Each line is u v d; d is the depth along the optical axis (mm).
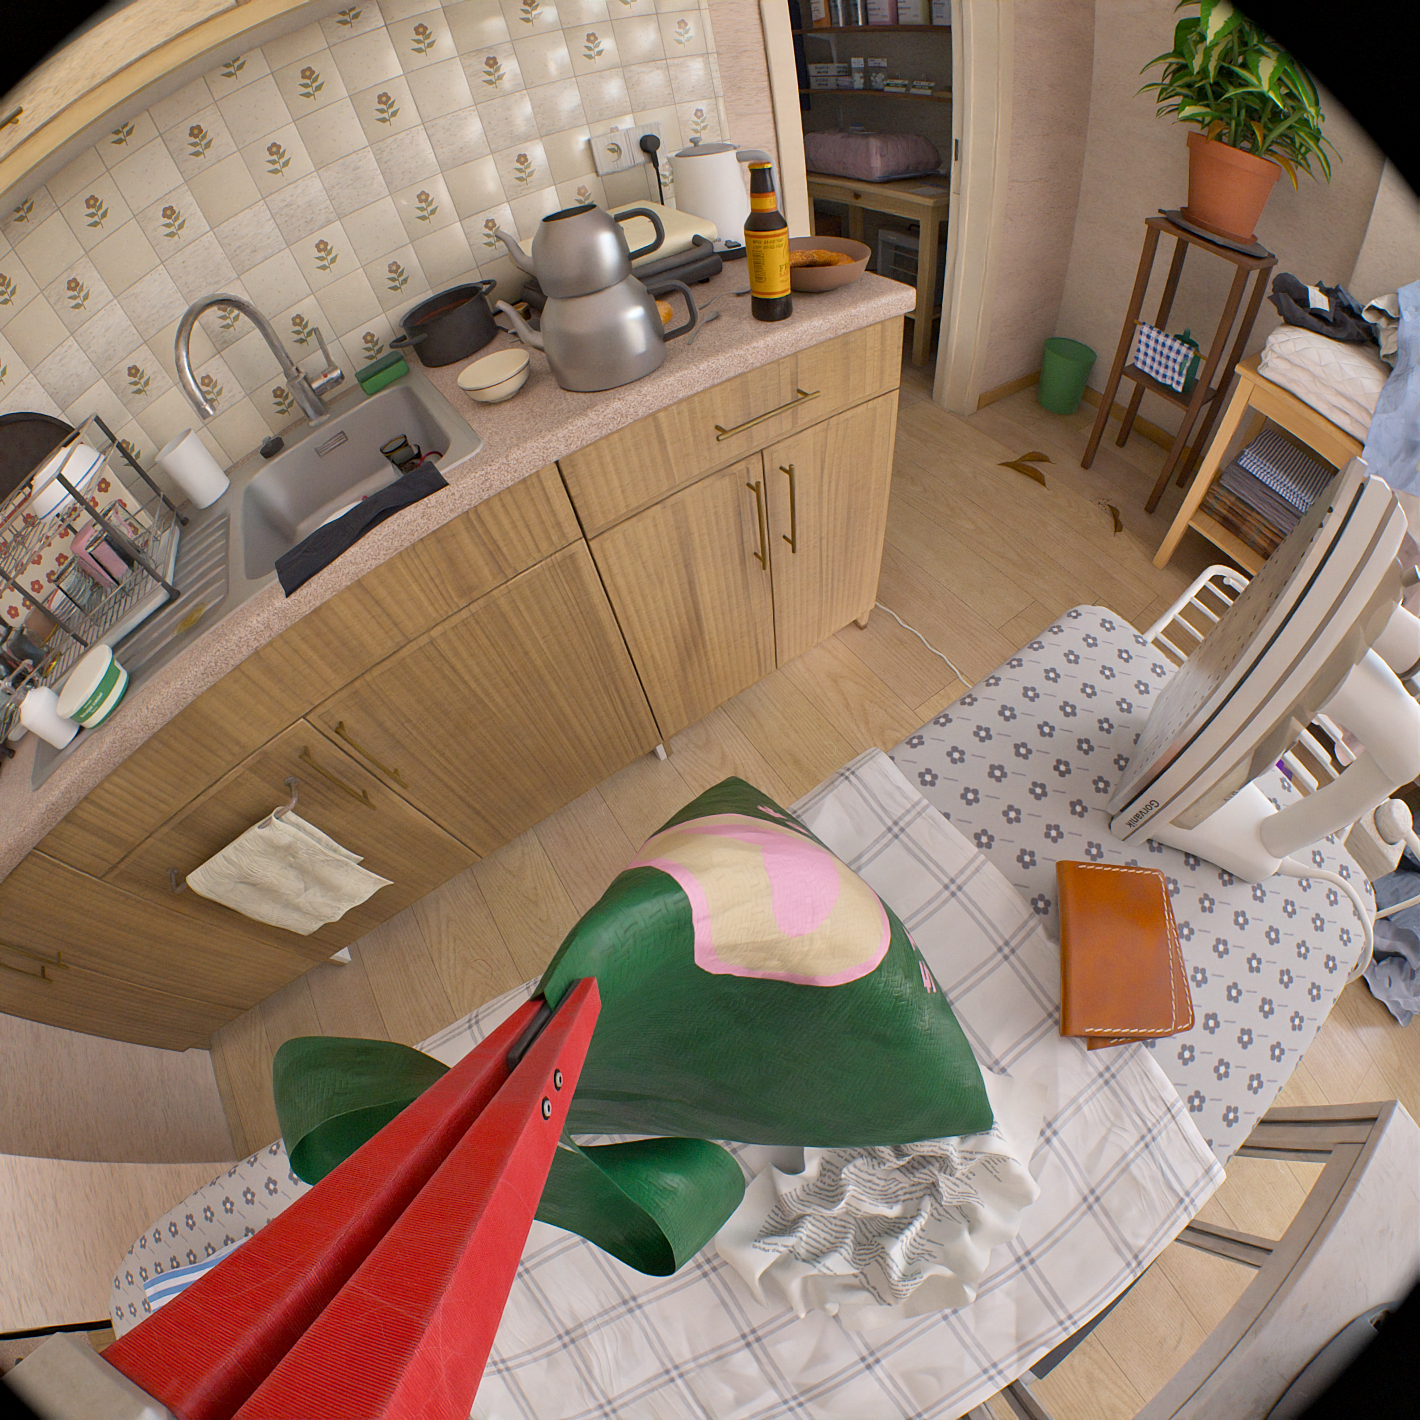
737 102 838
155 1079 1034
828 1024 232
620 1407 232
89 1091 825
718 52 733
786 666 1548
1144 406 1726
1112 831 354
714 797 352
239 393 827
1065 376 1771
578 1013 105
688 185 813
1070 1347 523
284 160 579
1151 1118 259
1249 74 413
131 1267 287
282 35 407
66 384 604
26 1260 251
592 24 611
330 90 526
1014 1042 308
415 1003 1271
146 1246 299
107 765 599
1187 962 300
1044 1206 253
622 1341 257
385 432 935
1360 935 261
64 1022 840
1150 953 281
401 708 879
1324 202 632
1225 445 1061
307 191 641
